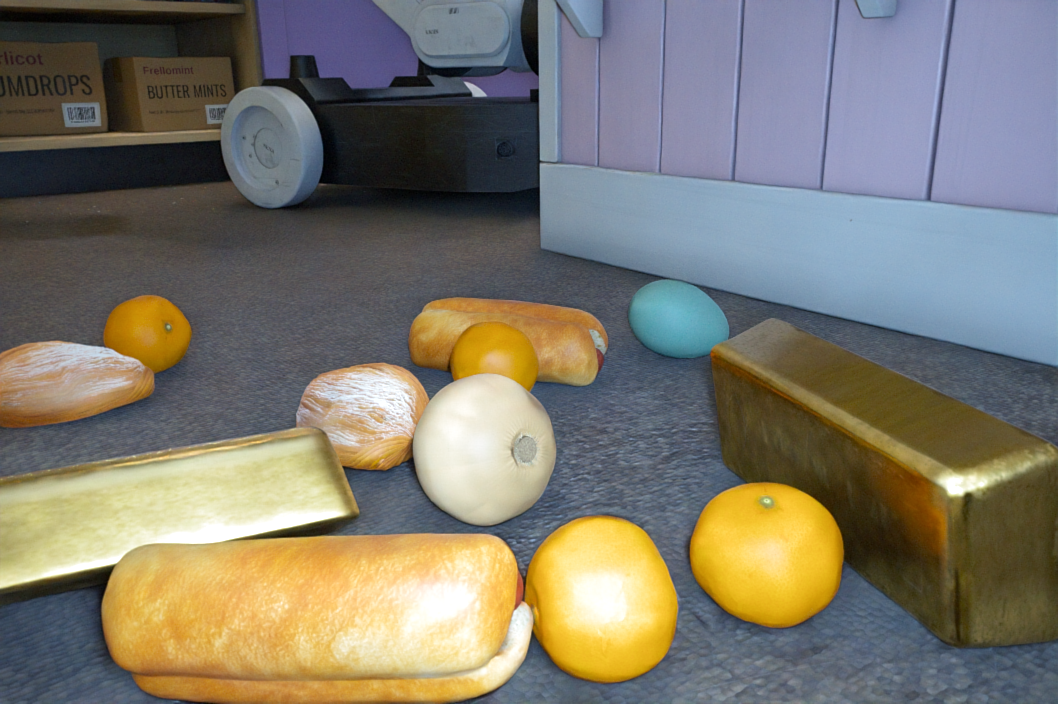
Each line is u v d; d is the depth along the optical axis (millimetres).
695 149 899
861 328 763
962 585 326
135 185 1857
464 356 568
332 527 387
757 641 349
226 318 834
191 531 340
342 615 278
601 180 1010
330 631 280
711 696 319
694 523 441
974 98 671
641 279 958
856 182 762
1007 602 330
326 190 1759
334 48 1965
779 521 341
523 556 413
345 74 1993
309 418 527
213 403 616
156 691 312
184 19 2042
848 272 775
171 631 294
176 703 322
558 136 1062
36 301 912
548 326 623
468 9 1422
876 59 727
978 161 677
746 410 450
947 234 698
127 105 1895
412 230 1288
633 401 605
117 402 593
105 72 1951
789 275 826
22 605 384
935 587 336
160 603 296
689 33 877
